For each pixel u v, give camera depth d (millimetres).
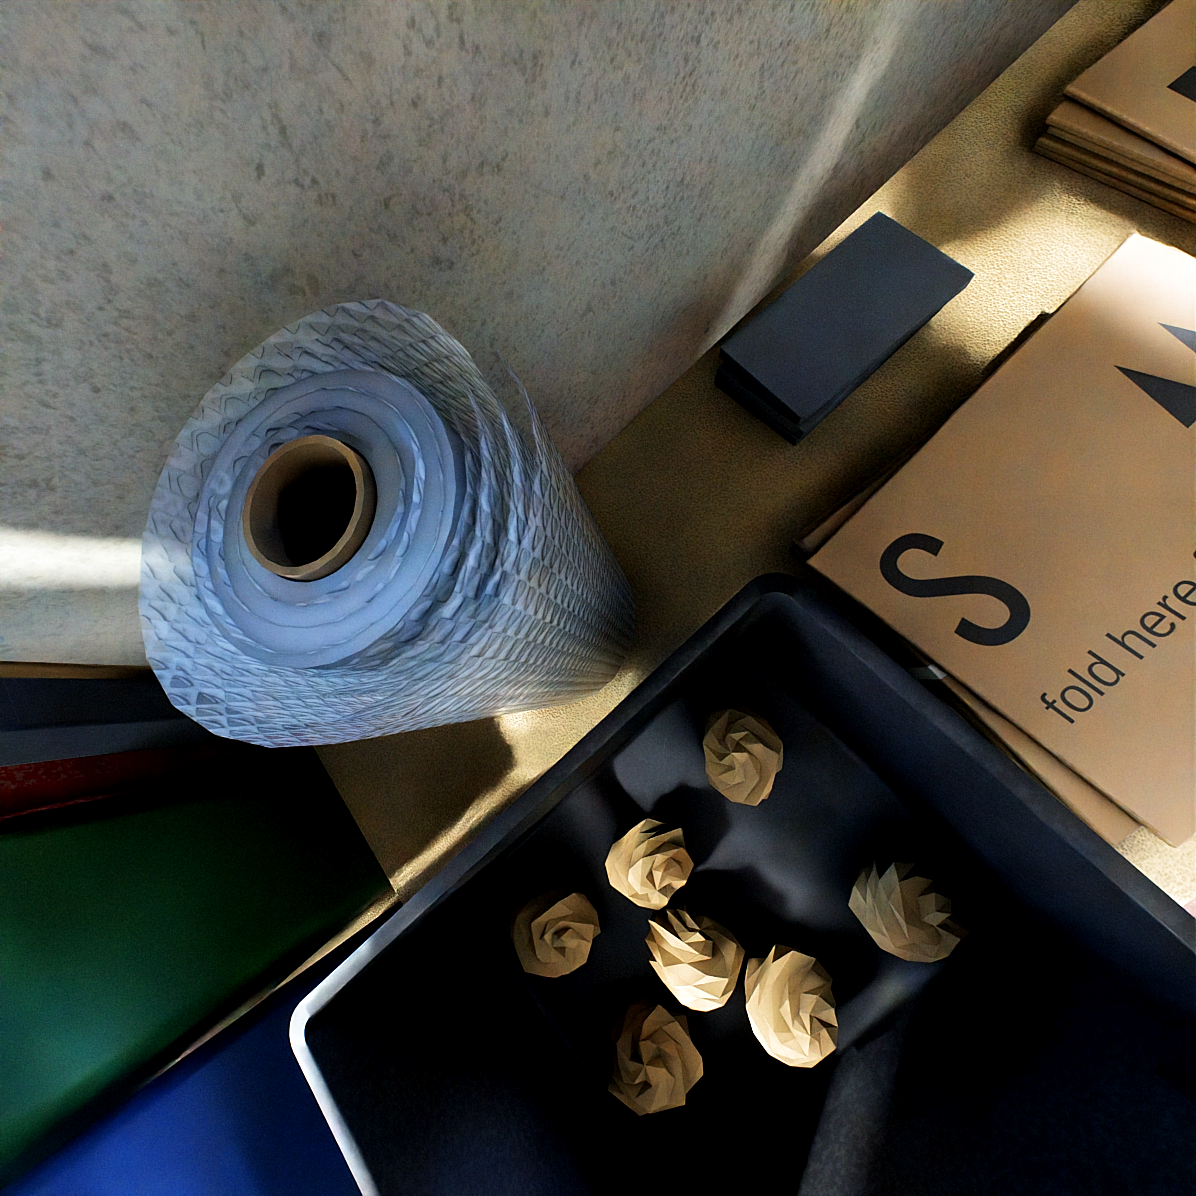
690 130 315
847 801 349
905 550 330
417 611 144
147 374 223
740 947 323
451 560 146
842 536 343
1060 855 194
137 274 196
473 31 207
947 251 398
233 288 220
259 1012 351
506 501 193
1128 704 285
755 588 224
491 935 399
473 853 239
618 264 362
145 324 209
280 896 420
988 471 325
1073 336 325
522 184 270
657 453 437
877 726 262
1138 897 172
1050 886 233
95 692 310
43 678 291
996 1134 228
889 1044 303
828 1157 276
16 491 225
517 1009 364
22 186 162
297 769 602
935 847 330
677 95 290
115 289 195
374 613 143
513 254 299
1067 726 291
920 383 387
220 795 444
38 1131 242
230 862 406
